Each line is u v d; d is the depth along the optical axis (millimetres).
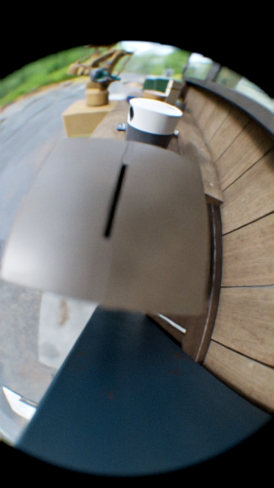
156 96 253
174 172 151
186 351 298
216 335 239
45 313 1027
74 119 463
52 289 116
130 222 133
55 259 121
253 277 180
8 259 115
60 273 119
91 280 121
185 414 84
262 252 163
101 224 130
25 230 122
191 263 133
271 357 78
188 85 268
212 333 255
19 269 115
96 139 151
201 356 248
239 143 174
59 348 986
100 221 131
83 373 176
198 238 138
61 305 1055
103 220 131
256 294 164
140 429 66
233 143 197
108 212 134
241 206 222
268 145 84
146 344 356
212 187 290
